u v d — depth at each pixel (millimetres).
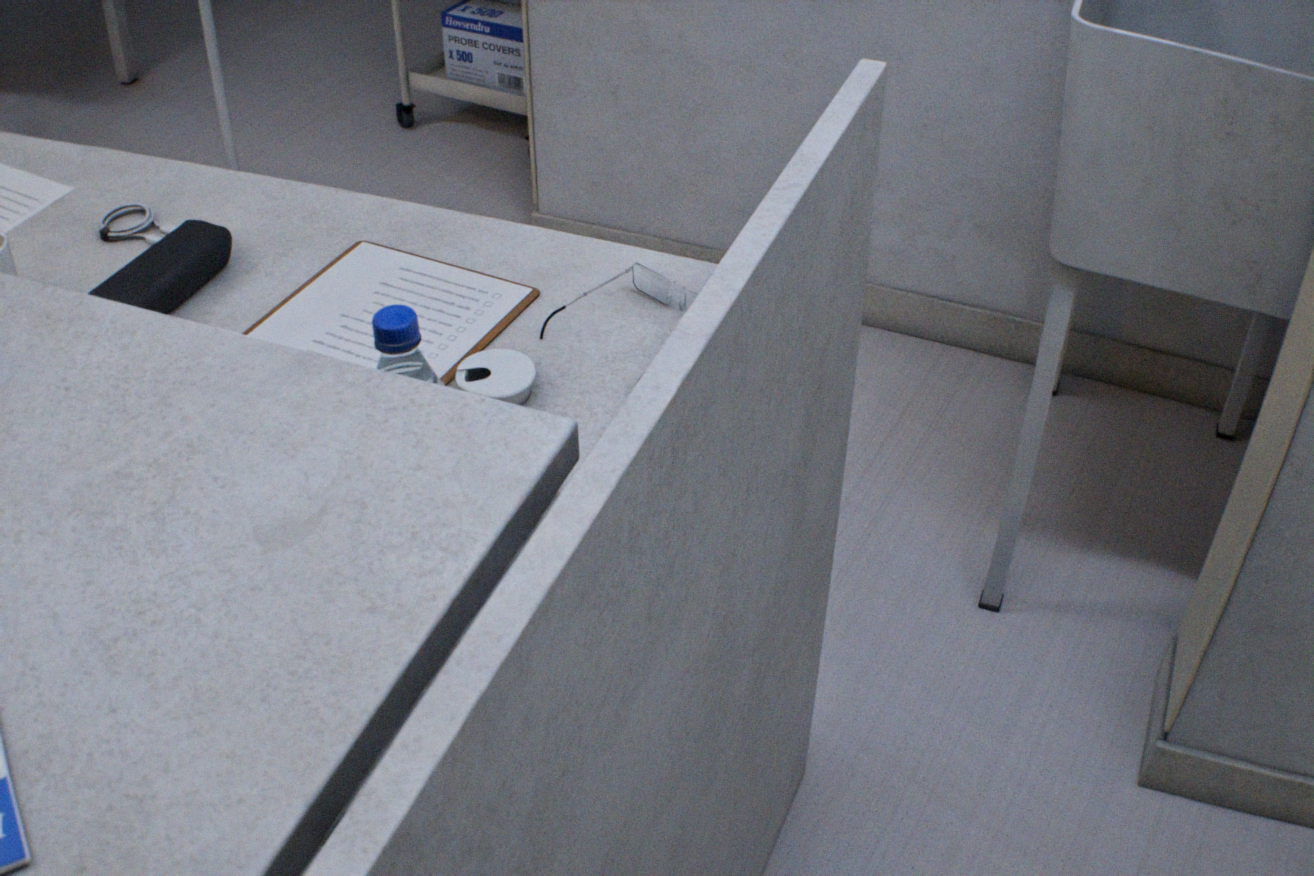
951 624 1995
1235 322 2288
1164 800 1727
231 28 3904
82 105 3502
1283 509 1392
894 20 2192
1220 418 2390
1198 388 2391
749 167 2496
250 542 644
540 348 1193
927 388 2453
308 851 532
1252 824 1685
